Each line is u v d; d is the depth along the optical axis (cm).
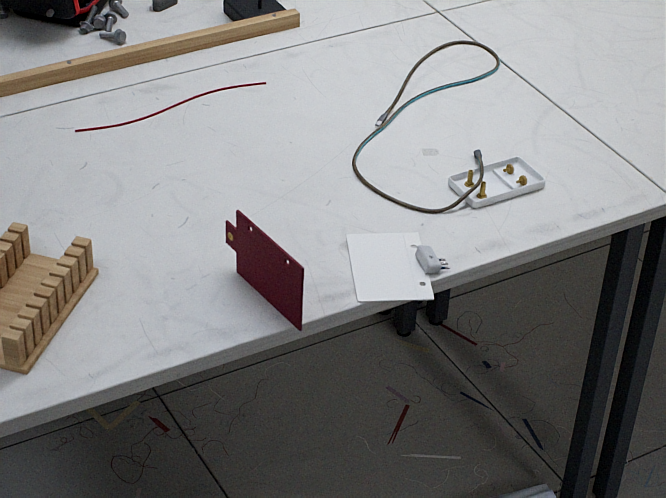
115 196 223.1
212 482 279.5
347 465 284.7
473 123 244.3
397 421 295.3
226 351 196.2
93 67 251.0
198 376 303.8
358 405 298.6
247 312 202.1
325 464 284.7
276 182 227.9
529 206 225.5
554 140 241.1
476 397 301.9
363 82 253.6
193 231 216.7
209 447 287.1
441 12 275.7
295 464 284.4
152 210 220.6
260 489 278.6
